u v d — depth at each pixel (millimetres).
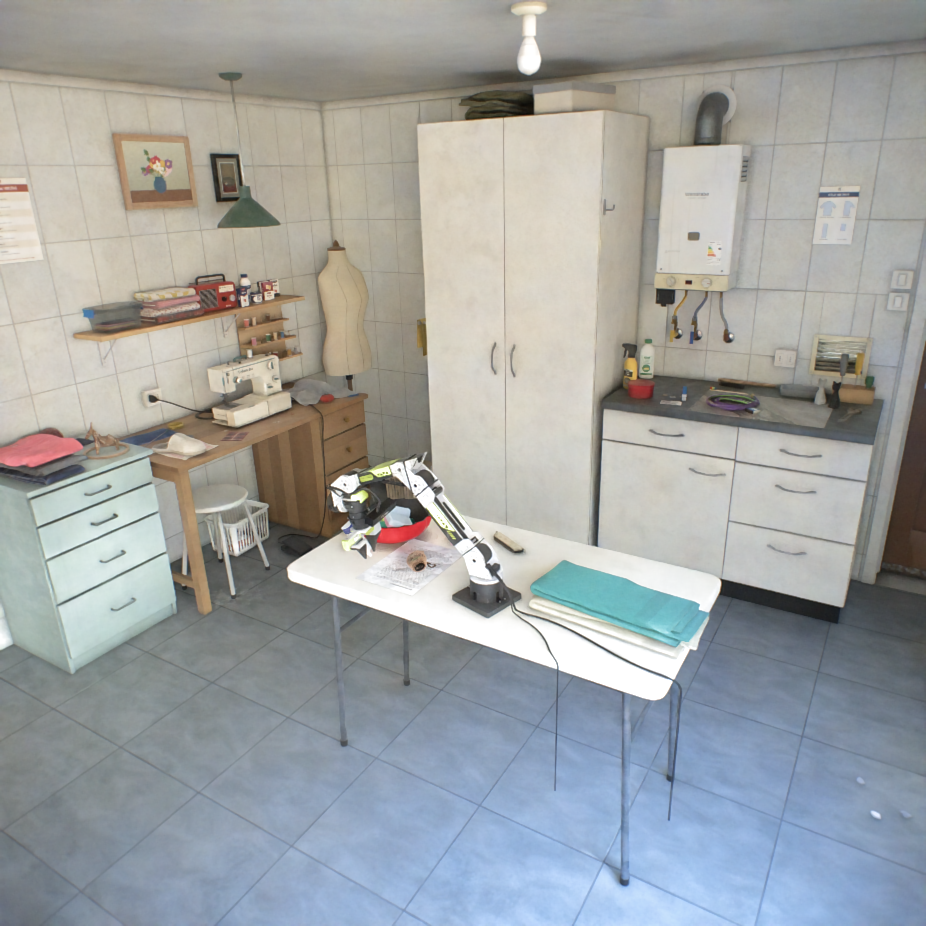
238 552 3920
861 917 1935
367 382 4752
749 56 3027
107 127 3205
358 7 1995
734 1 2053
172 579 3464
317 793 2381
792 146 3097
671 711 2298
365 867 2118
